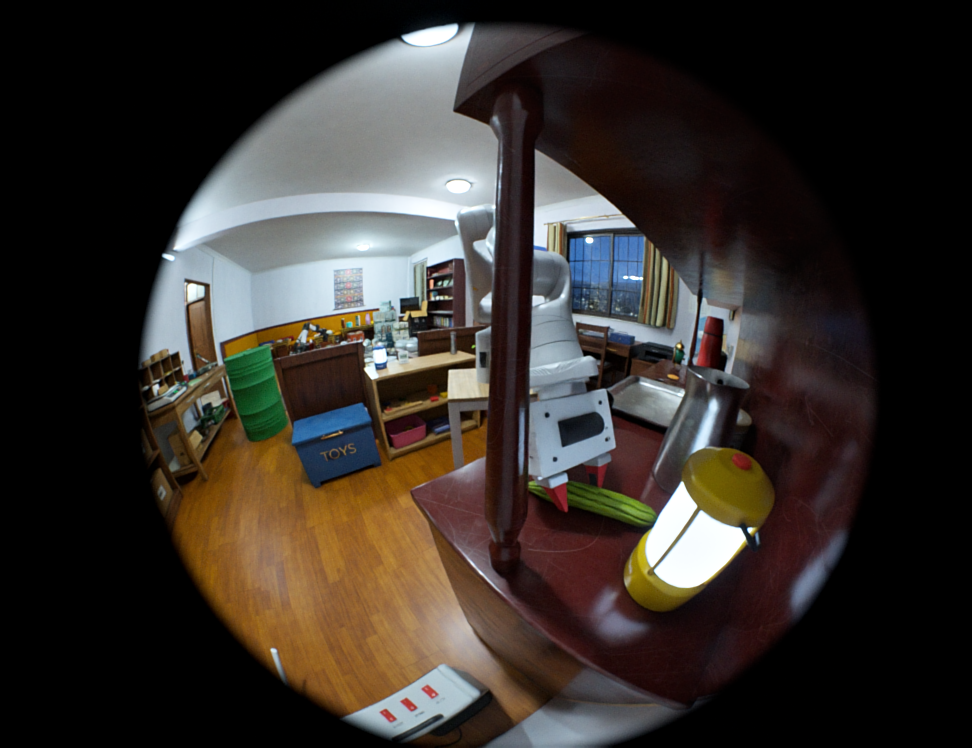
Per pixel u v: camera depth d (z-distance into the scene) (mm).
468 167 1890
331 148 951
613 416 561
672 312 2244
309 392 1412
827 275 74
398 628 570
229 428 1573
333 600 591
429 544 1020
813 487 80
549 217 3143
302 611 464
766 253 192
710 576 118
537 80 56
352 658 367
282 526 850
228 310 2459
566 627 146
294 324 5073
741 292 540
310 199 1612
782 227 105
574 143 125
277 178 946
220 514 654
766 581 80
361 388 1723
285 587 529
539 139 129
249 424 1443
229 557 456
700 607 127
